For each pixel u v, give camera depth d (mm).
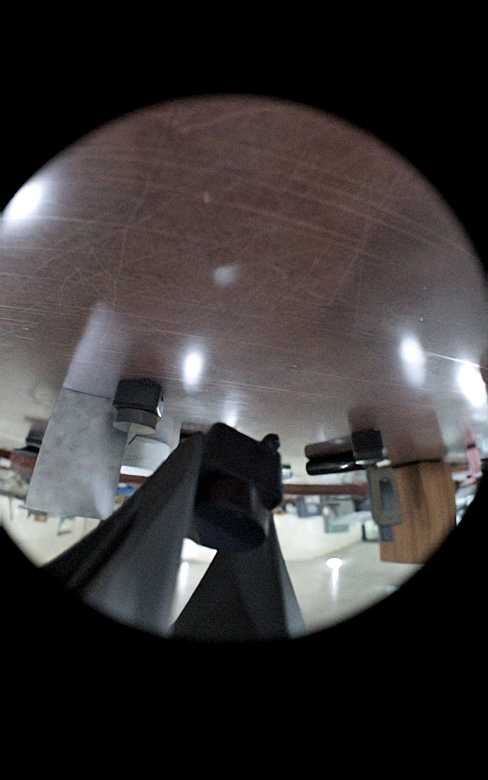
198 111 55
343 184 70
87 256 97
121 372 188
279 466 101
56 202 76
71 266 102
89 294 117
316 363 163
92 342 154
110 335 146
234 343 148
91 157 64
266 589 82
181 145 63
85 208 79
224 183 73
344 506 2356
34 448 441
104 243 92
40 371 194
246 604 81
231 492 82
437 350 142
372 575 5685
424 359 152
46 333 146
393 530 502
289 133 59
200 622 84
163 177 71
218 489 82
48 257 97
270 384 193
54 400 254
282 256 95
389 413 239
